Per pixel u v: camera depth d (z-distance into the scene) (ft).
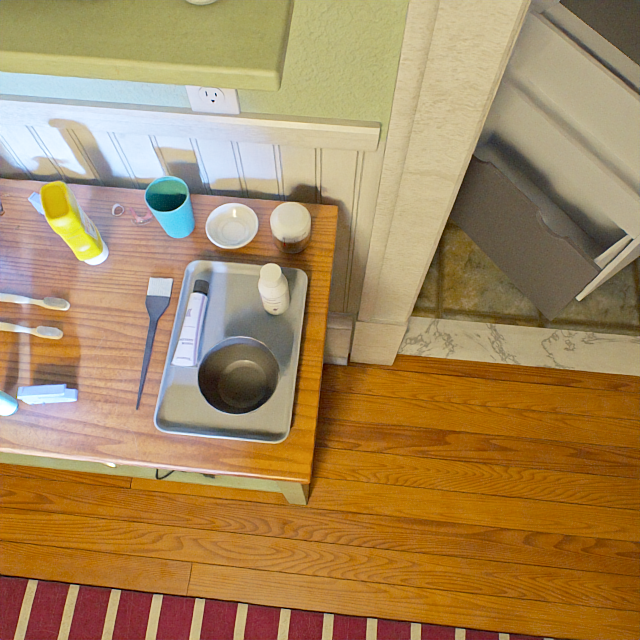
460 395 5.292
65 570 4.741
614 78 4.386
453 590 4.658
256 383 2.590
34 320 2.763
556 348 5.444
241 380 2.596
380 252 3.459
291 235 2.728
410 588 4.666
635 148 4.555
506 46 2.024
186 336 2.634
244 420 2.548
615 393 5.286
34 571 4.740
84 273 2.860
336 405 5.265
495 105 5.080
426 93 2.274
